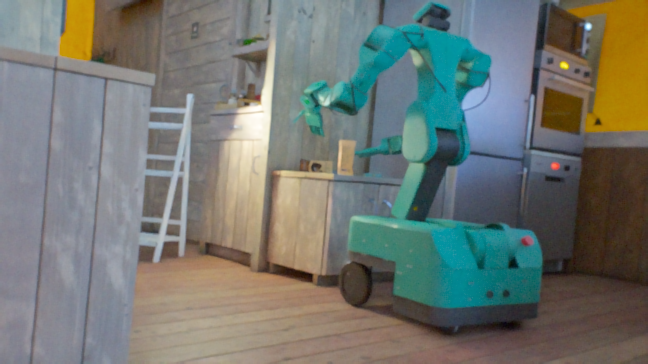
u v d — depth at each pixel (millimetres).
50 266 1146
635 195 3513
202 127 3847
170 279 2502
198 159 3867
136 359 1436
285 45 2849
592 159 3712
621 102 3688
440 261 1827
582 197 3746
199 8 3953
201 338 1648
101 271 1211
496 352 1733
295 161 2939
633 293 3070
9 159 1087
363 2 3175
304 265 2623
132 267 1254
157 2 4579
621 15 3721
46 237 1137
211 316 1906
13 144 1089
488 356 1681
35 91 1108
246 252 3053
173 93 4186
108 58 5241
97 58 5435
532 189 3267
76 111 1157
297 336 1732
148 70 4650
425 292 1857
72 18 5587
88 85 1169
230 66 3610
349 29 3122
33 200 1118
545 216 3382
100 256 1207
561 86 3383
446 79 2209
